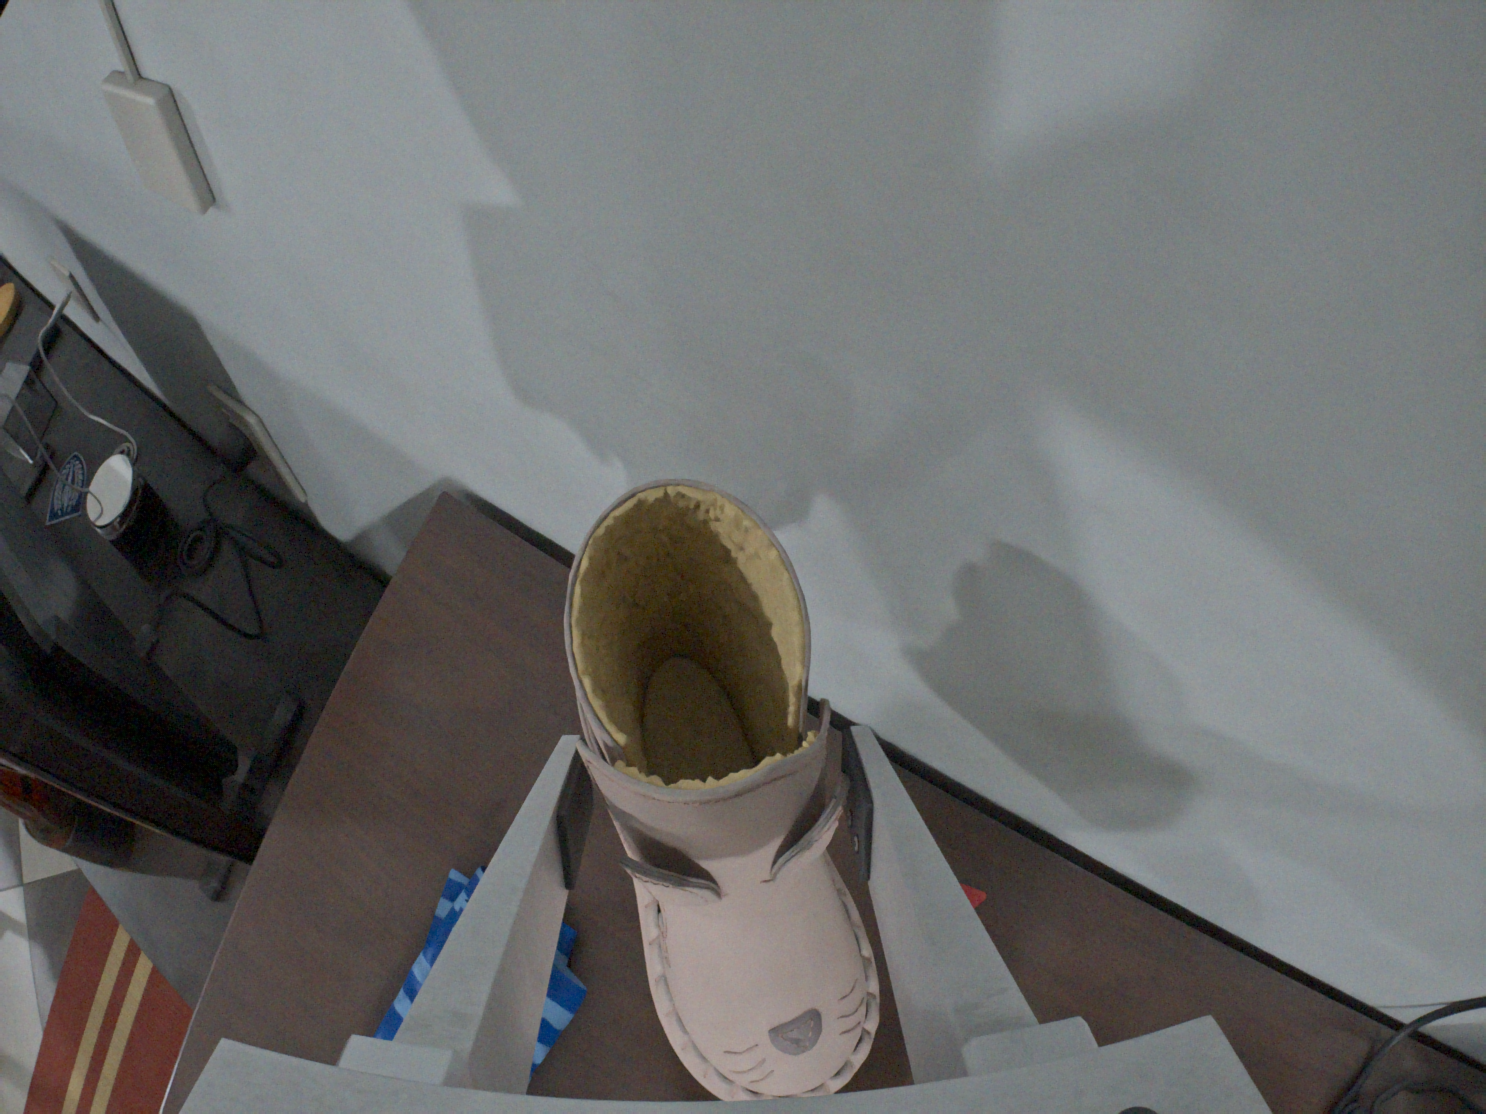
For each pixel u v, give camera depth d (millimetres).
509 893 125
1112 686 257
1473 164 77
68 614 346
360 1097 63
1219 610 199
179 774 415
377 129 215
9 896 901
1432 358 107
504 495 399
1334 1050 343
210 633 654
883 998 344
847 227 172
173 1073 280
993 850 373
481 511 435
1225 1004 352
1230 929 373
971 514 229
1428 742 180
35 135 352
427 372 333
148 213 354
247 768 618
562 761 172
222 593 669
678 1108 66
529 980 124
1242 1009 352
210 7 192
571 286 237
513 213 221
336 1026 308
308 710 645
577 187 201
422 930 330
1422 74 74
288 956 315
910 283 175
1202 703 236
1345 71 84
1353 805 227
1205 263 129
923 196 155
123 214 377
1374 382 121
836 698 386
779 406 235
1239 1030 347
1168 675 235
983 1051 85
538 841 141
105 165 332
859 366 205
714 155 173
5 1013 820
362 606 684
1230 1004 352
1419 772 192
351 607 682
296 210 276
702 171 178
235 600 668
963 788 397
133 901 553
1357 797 222
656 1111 66
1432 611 148
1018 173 139
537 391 299
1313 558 164
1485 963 248
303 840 335
